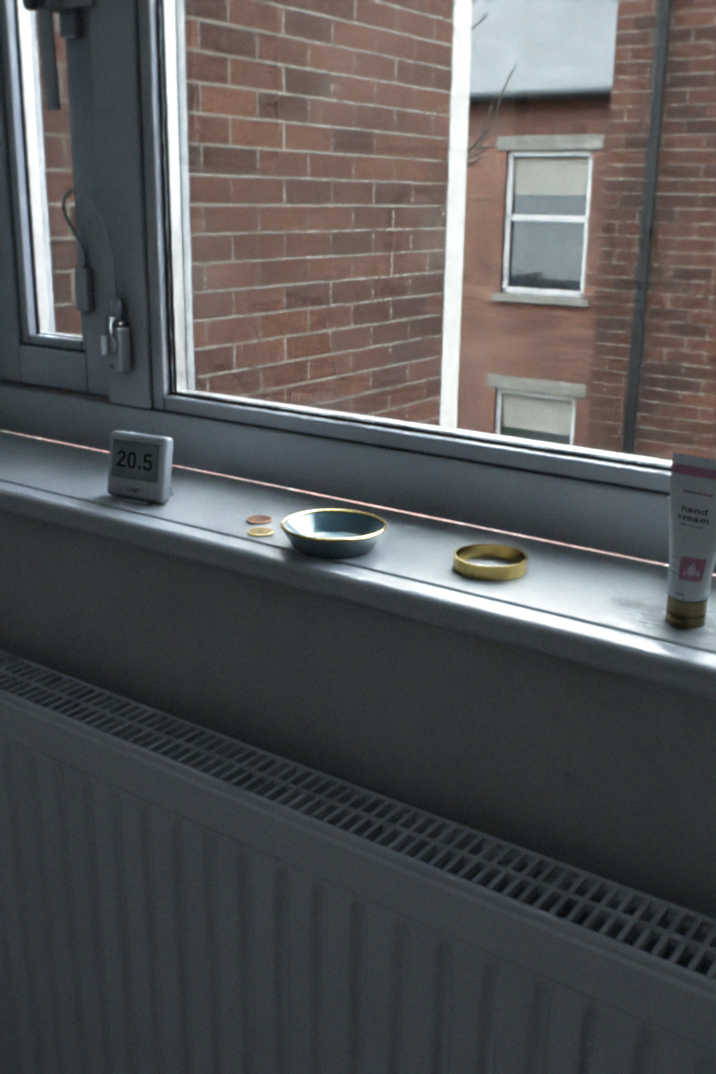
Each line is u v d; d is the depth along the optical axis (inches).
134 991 42.05
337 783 36.40
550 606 32.68
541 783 33.91
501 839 35.34
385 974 33.71
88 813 41.30
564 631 30.95
